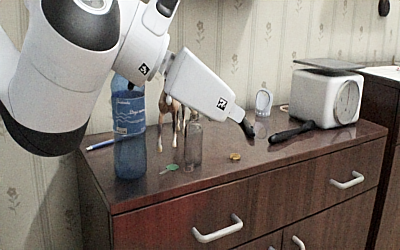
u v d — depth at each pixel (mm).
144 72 426
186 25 893
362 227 1014
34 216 804
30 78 330
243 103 1070
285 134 821
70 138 382
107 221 566
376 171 973
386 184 1049
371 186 978
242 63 1027
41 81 328
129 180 610
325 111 892
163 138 812
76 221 867
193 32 910
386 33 1411
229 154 736
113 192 570
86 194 730
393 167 1033
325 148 803
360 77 936
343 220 936
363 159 913
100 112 828
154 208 581
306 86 937
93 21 317
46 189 804
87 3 322
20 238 797
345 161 865
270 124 943
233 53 999
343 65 910
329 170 835
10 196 761
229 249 717
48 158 789
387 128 952
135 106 568
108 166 660
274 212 760
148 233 587
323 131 903
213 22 935
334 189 870
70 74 325
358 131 915
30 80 331
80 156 747
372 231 1111
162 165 673
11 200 765
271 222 764
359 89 942
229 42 981
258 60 1058
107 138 799
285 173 746
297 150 772
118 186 589
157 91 896
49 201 815
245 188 690
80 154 738
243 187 686
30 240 812
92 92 358
